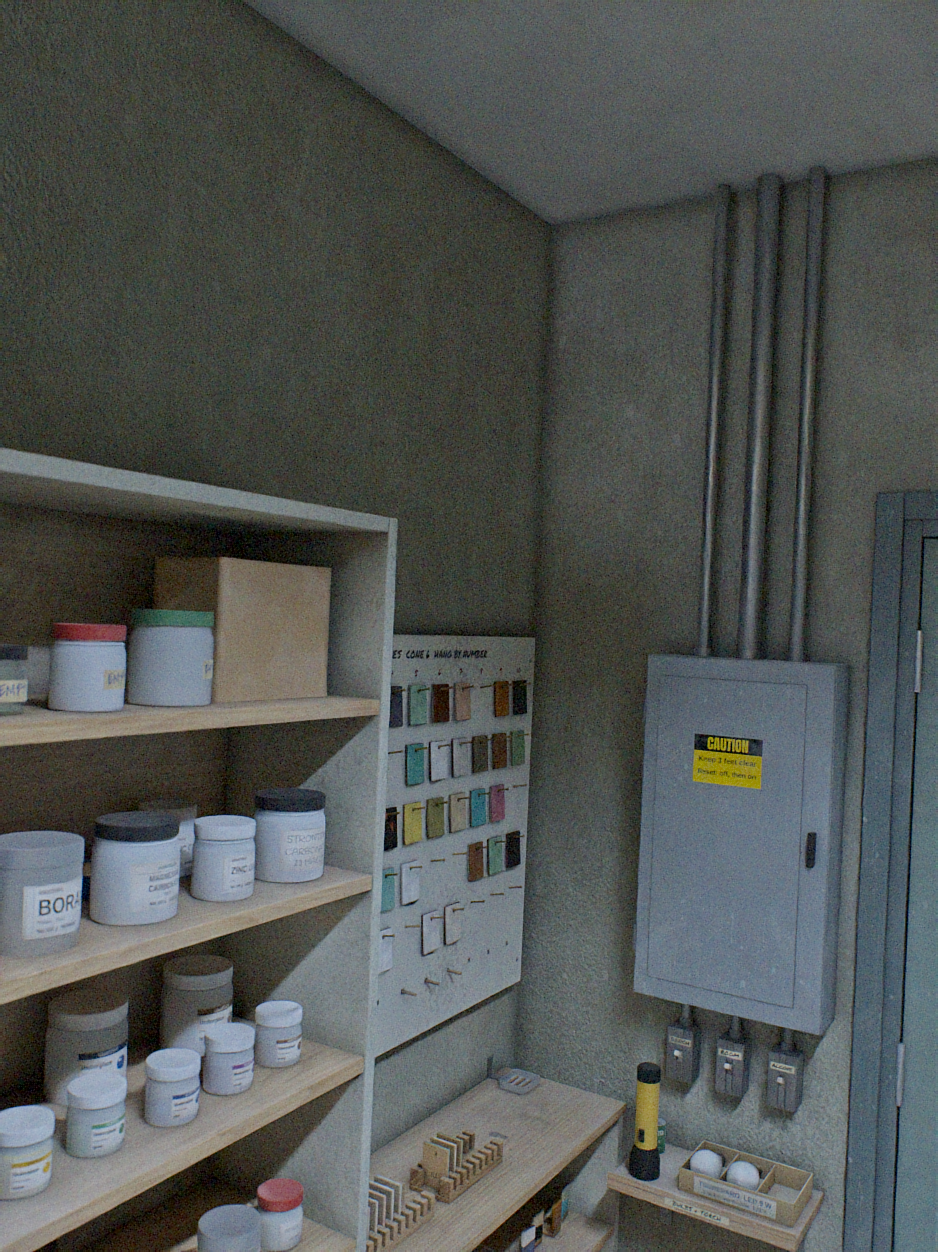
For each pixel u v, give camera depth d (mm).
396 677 1852
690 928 2018
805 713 1915
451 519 2039
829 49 1588
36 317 1264
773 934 1936
